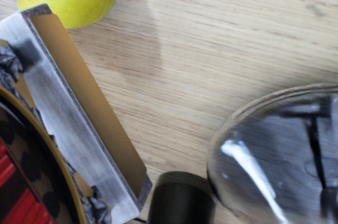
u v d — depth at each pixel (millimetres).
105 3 222
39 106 104
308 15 232
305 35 242
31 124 83
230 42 263
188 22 264
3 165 66
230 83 288
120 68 315
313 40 242
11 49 94
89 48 311
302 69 259
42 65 101
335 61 247
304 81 265
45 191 75
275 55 259
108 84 333
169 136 354
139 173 121
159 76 307
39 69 102
